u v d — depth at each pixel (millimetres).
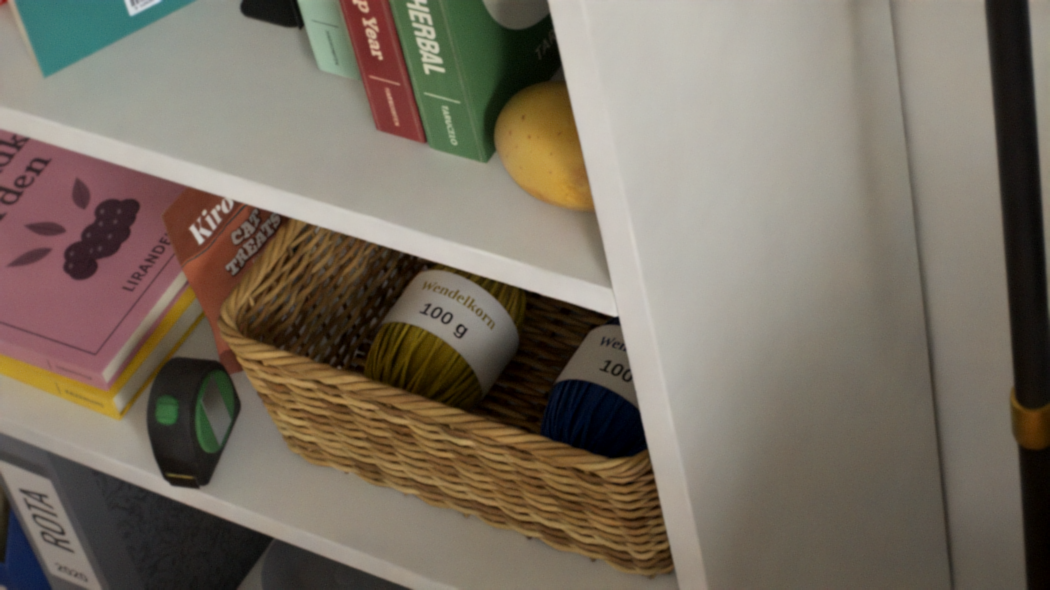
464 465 1664
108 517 1999
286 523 1755
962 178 1639
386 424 1673
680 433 1452
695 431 1468
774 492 1590
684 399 1444
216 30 1576
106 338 1838
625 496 1594
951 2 1537
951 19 1547
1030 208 1321
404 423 1660
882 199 1617
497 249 1416
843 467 1679
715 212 1416
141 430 1831
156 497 2047
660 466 1475
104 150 1538
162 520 2062
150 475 1804
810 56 1469
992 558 1905
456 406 1739
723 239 1434
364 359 1830
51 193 1947
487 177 1454
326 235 1785
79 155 1969
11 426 1863
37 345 1846
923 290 1734
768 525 1596
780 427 1572
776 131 1456
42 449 1912
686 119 1357
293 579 1920
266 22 1572
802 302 1550
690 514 1495
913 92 1608
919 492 1818
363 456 1733
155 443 1766
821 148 1516
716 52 1367
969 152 1620
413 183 1460
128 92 1553
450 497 1714
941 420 1822
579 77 1273
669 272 1387
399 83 1452
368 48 1444
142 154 1520
